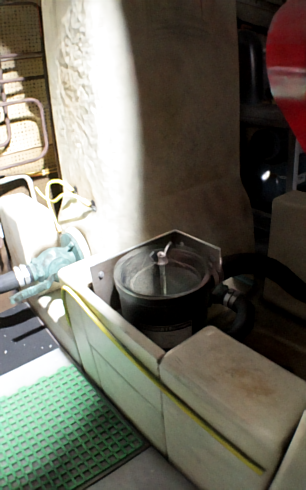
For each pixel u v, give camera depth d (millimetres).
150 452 582
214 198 936
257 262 684
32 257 865
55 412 673
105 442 599
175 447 507
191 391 389
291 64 229
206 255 622
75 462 560
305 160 1494
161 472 540
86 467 546
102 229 800
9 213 864
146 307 500
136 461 564
